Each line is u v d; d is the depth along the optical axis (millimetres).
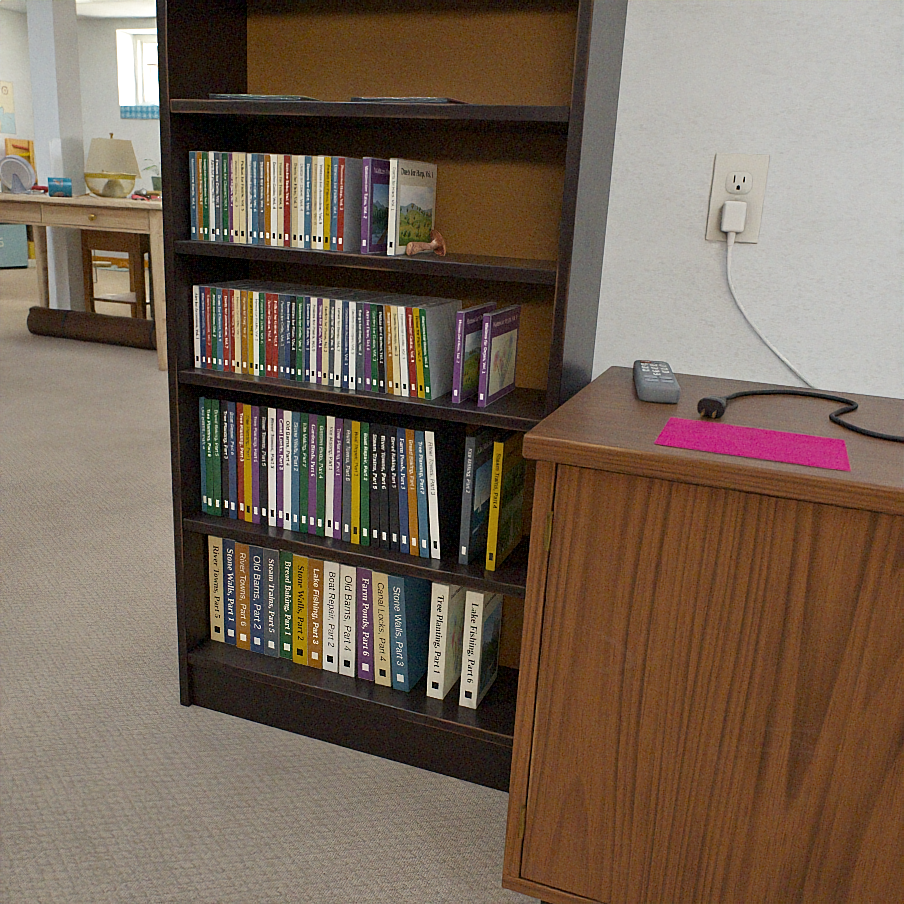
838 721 848
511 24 1226
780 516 820
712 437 899
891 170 1130
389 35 1288
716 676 880
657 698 908
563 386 1142
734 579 850
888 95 1111
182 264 1301
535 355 1329
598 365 1323
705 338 1260
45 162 4953
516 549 1345
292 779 1318
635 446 852
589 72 1031
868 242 1159
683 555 862
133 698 1501
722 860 926
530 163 1263
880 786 849
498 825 1245
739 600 853
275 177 1230
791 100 1150
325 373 1278
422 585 1407
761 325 1230
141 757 1348
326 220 1220
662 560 870
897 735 831
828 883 891
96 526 2235
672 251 1247
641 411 1001
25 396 3508
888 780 845
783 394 1143
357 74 1319
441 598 1322
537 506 904
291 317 1275
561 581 913
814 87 1137
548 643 936
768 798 892
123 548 2111
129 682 1548
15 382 3735
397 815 1254
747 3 1141
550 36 1212
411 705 1345
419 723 1330
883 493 771
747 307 1231
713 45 1166
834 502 787
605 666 919
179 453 1362
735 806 906
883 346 1183
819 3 1113
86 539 2151
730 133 1185
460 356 1199
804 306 1205
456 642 1389
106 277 7942
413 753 1357
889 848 860
